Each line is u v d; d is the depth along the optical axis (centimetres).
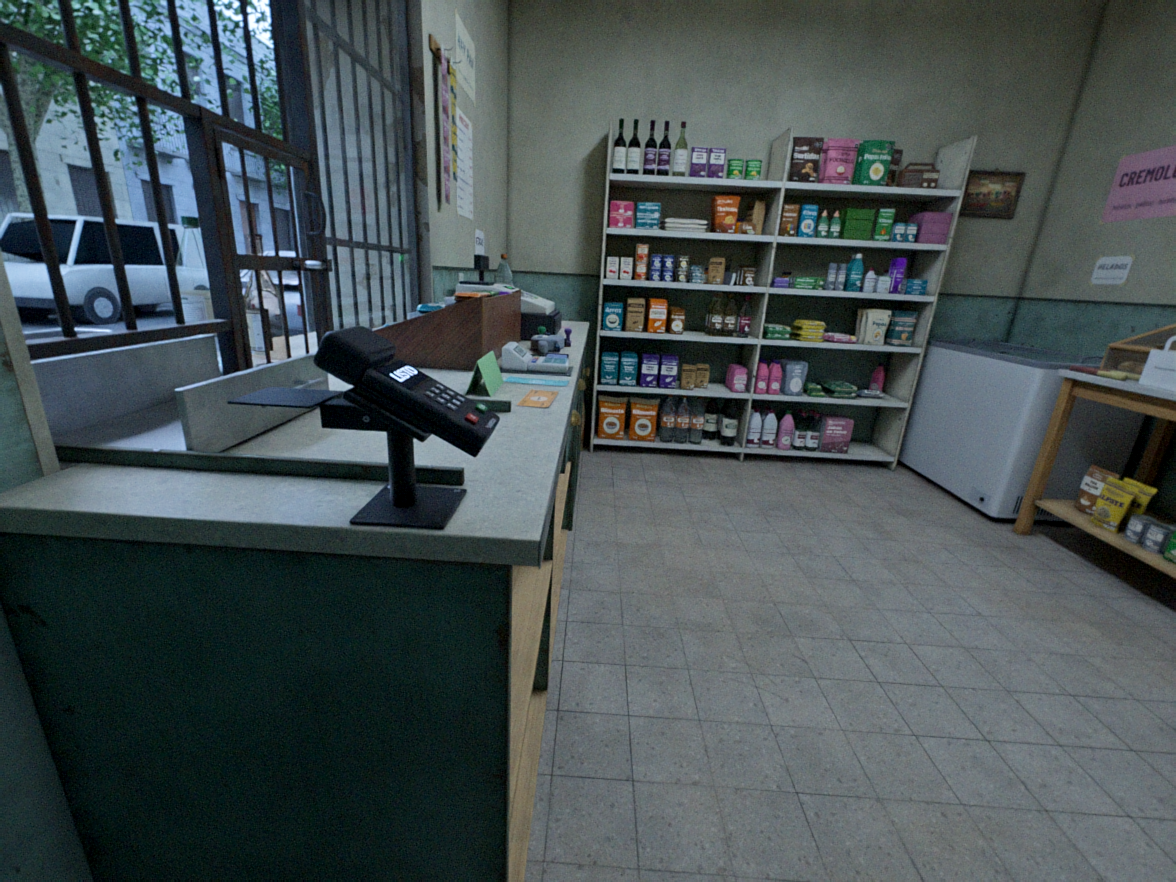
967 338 353.7
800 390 346.3
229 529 54.0
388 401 50.9
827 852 114.2
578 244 353.8
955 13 307.4
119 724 62.6
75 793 66.4
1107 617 204.7
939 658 176.7
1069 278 316.8
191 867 69.8
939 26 309.6
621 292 362.2
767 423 354.0
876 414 381.3
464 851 66.9
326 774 63.8
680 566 225.1
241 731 62.2
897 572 229.4
